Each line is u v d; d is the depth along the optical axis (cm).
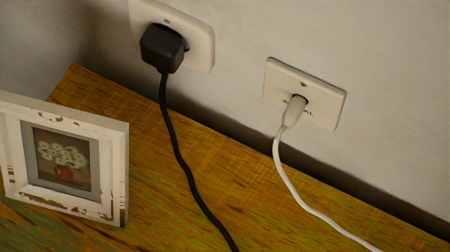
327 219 93.3
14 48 114.0
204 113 103.5
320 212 92.9
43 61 113.1
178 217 96.0
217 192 97.1
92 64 106.8
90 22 97.6
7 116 85.8
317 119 89.9
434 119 81.3
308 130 94.8
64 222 95.6
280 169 87.5
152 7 86.6
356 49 77.8
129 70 103.3
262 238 95.4
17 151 89.8
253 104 95.7
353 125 89.3
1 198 96.5
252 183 97.5
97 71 107.8
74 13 97.6
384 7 71.0
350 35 76.4
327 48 79.8
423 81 77.1
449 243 95.7
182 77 98.3
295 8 76.9
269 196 97.0
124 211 93.1
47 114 83.9
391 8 70.6
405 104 81.5
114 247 94.8
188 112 105.3
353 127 89.7
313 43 80.2
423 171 90.5
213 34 86.8
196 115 105.0
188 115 106.1
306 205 91.5
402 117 83.6
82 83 101.4
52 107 84.2
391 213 102.3
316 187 97.5
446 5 67.2
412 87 78.6
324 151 97.2
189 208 96.4
